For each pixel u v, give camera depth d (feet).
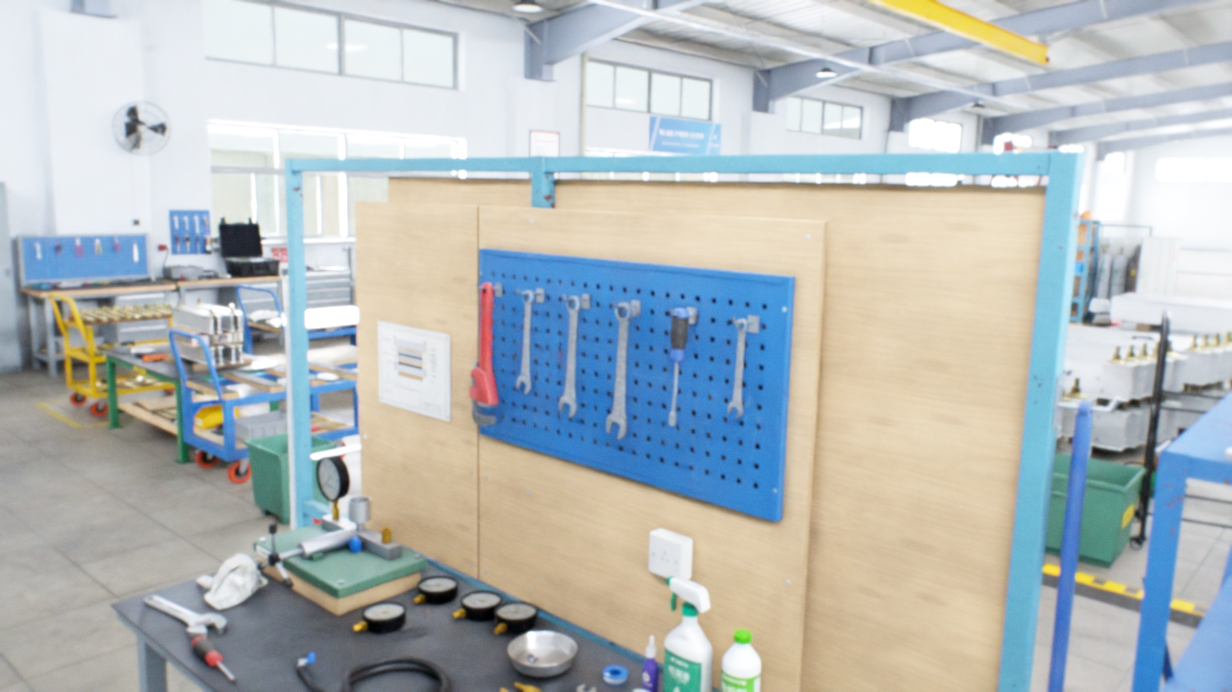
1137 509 17.520
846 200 5.352
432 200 7.958
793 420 5.533
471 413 7.607
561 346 6.713
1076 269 46.081
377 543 7.716
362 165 8.389
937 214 5.001
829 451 5.601
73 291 28.083
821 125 66.393
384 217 8.144
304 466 9.754
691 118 55.014
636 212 6.430
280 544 7.929
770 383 5.536
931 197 5.013
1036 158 4.512
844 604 5.642
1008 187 4.737
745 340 5.625
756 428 5.643
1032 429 4.653
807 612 5.828
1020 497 4.728
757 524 5.790
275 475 16.166
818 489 5.680
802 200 5.545
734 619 5.991
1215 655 5.484
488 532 7.621
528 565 7.322
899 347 5.228
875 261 5.271
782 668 5.777
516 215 6.988
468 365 7.568
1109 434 21.509
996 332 4.855
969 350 4.961
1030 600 4.749
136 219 30.929
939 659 5.263
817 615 5.780
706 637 6.166
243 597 7.357
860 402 5.427
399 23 39.140
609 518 6.661
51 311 27.819
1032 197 4.664
